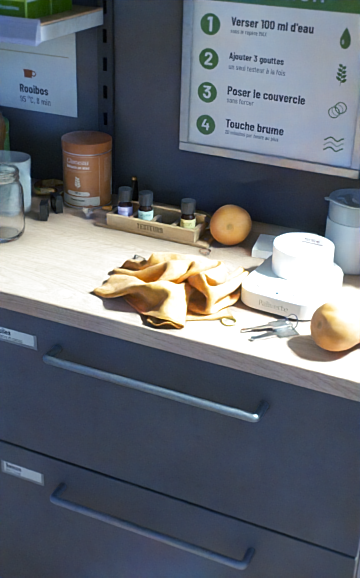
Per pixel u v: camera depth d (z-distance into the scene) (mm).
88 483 1320
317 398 1076
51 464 1338
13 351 1273
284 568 1217
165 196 1555
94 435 1272
